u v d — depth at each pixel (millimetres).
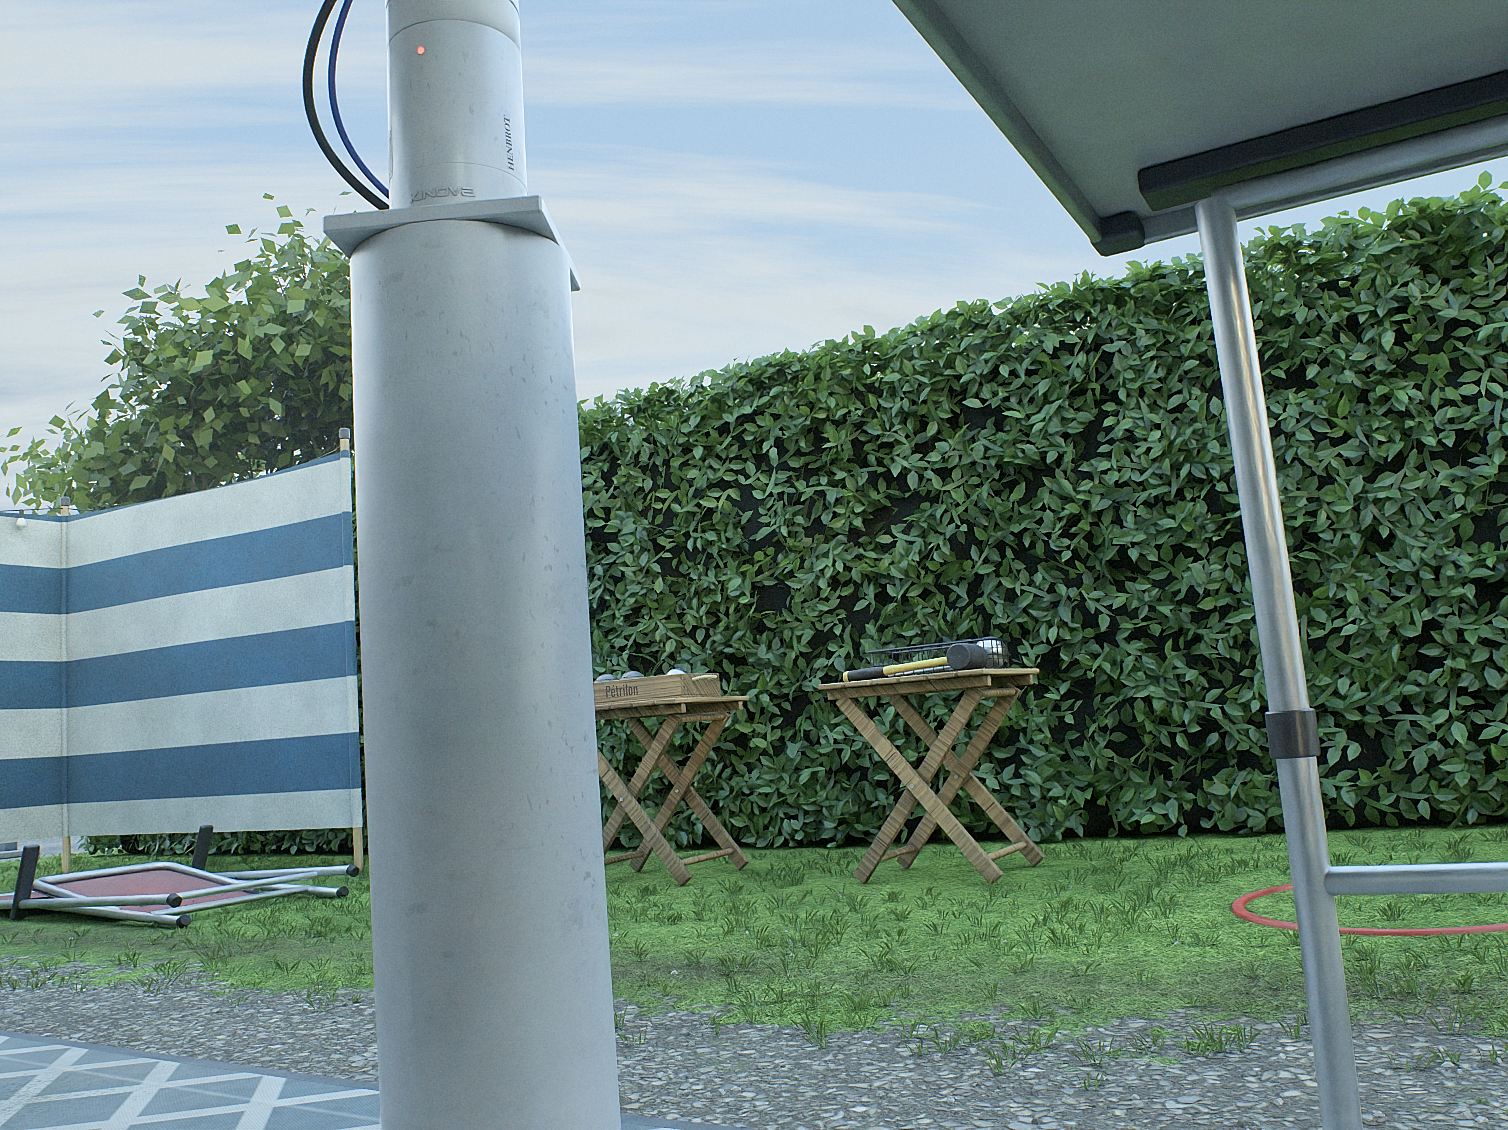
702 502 3589
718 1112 1091
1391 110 721
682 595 3664
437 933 675
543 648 717
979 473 3266
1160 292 3005
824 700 3446
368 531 728
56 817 4142
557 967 689
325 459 3761
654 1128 1048
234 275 17566
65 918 2909
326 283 19590
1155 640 2997
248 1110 1180
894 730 3251
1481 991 1263
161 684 4002
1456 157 781
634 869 3093
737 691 3571
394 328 728
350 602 3649
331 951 2162
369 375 737
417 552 705
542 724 708
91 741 4150
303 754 3689
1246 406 762
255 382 17956
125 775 4061
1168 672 2895
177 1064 1382
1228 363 768
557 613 729
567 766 718
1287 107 725
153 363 17439
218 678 3871
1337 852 2403
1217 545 2940
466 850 680
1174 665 2924
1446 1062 1034
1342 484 2713
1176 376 2932
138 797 4024
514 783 693
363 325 745
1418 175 794
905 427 3313
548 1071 676
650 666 3758
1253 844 2645
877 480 3418
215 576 3929
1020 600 3111
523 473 726
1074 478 3085
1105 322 3028
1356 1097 739
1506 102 696
